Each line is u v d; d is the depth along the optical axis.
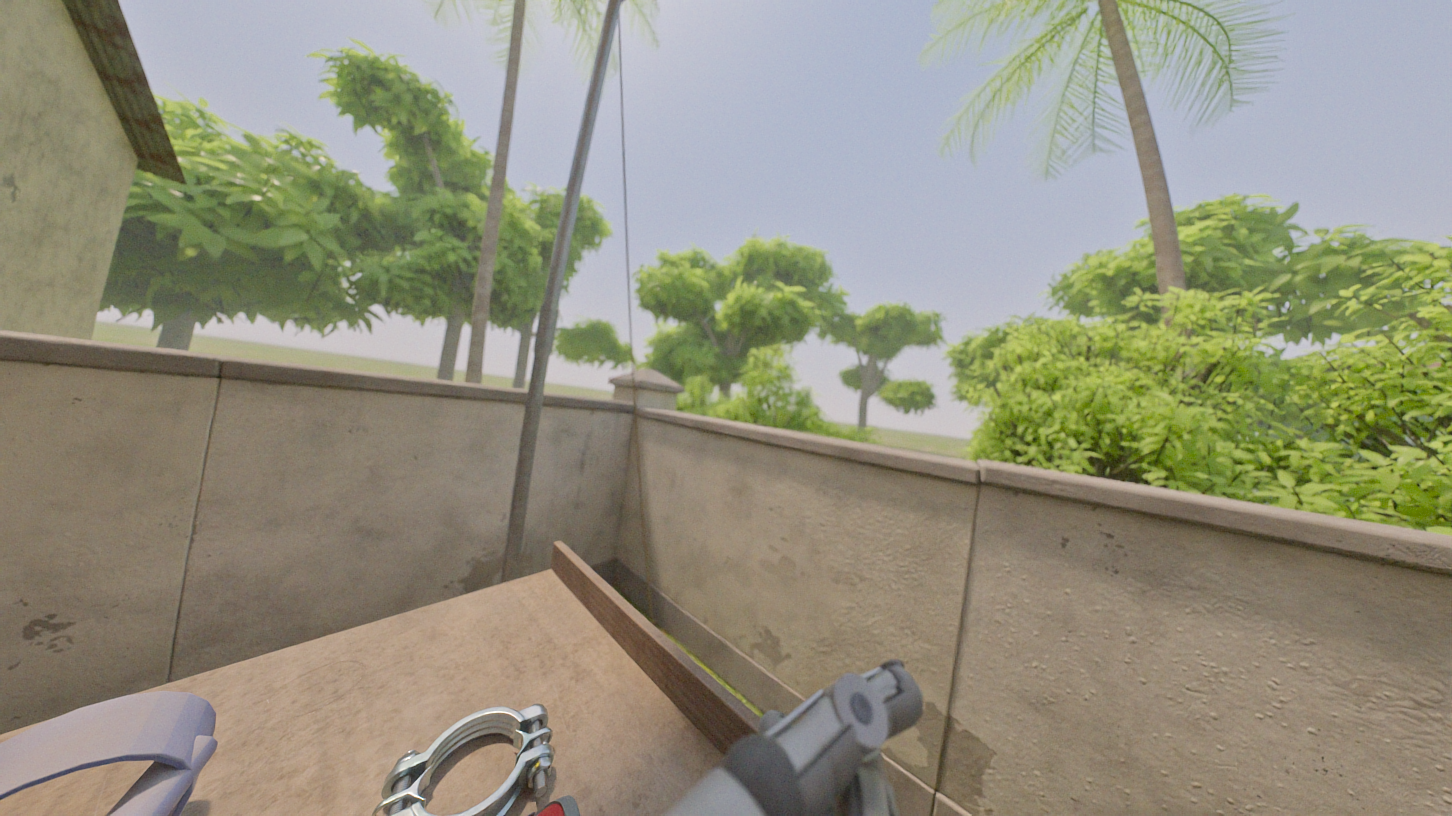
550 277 0.852
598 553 1.626
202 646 0.709
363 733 0.240
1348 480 1.300
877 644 0.874
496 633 0.368
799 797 0.063
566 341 14.177
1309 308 6.056
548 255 12.351
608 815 0.216
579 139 0.873
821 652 0.969
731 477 1.288
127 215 5.329
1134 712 0.569
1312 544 0.465
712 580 1.281
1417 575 0.414
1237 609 0.512
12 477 0.531
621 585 1.655
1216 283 7.422
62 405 0.564
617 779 0.240
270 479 0.783
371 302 8.914
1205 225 6.724
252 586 0.767
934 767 0.749
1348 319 5.684
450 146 9.570
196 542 0.698
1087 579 0.638
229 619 0.740
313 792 0.200
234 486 0.738
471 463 1.157
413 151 9.802
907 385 13.455
